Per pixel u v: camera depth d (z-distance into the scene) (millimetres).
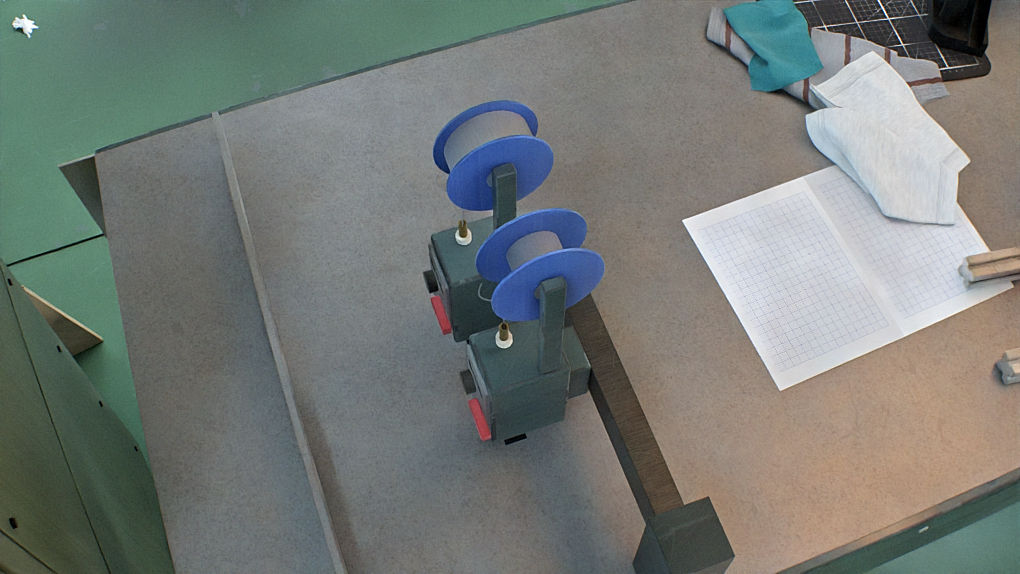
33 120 2567
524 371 1012
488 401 1023
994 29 1453
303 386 1189
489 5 2723
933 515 1106
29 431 1137
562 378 1024
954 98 1387
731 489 1125
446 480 1134
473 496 1125
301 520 1112
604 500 1121
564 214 898
